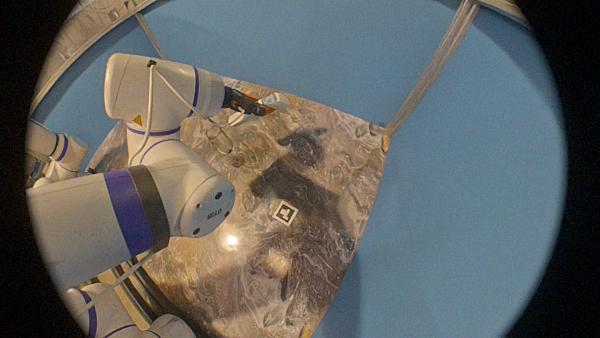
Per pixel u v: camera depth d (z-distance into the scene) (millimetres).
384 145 638
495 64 117
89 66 453
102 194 77
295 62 606
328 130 679
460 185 168
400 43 348
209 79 229
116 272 361
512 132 91
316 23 420
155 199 117
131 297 329
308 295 408
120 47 594
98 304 136
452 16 199
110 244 71
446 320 82
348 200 541
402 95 491
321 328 325
